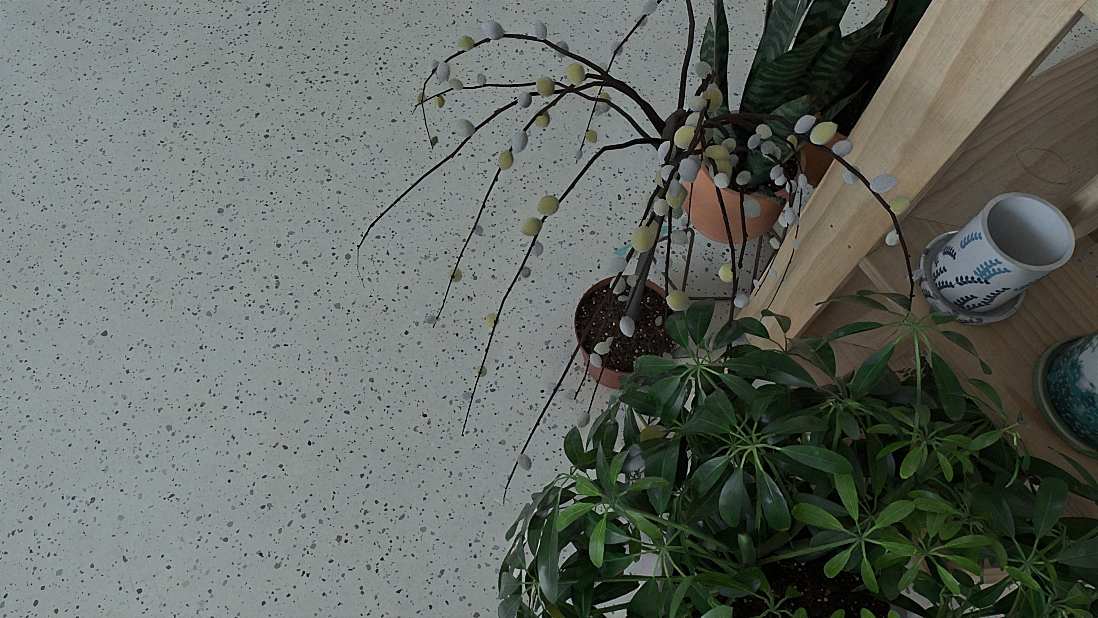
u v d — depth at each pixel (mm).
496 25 560
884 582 510
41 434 1024
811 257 827
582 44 1324
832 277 808
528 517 568
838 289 824
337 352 1075
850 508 442
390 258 1141
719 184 473
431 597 936
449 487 994
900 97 596
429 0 1369
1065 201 681
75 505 983
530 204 1182
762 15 1355
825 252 797
